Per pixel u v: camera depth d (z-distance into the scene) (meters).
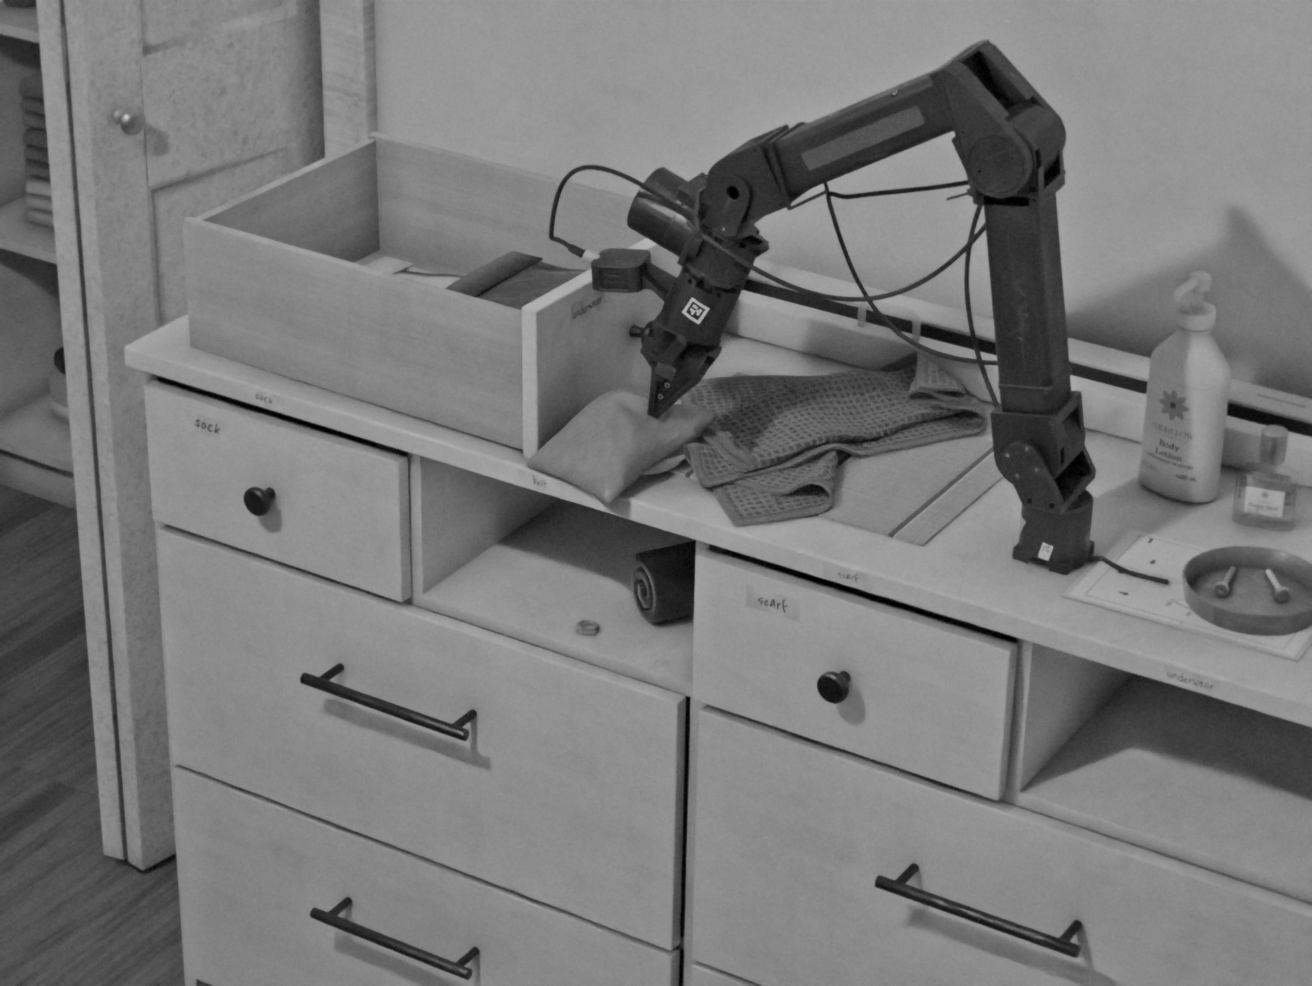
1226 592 2.605
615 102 3.217
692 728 2.863
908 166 3.055
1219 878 2.597
